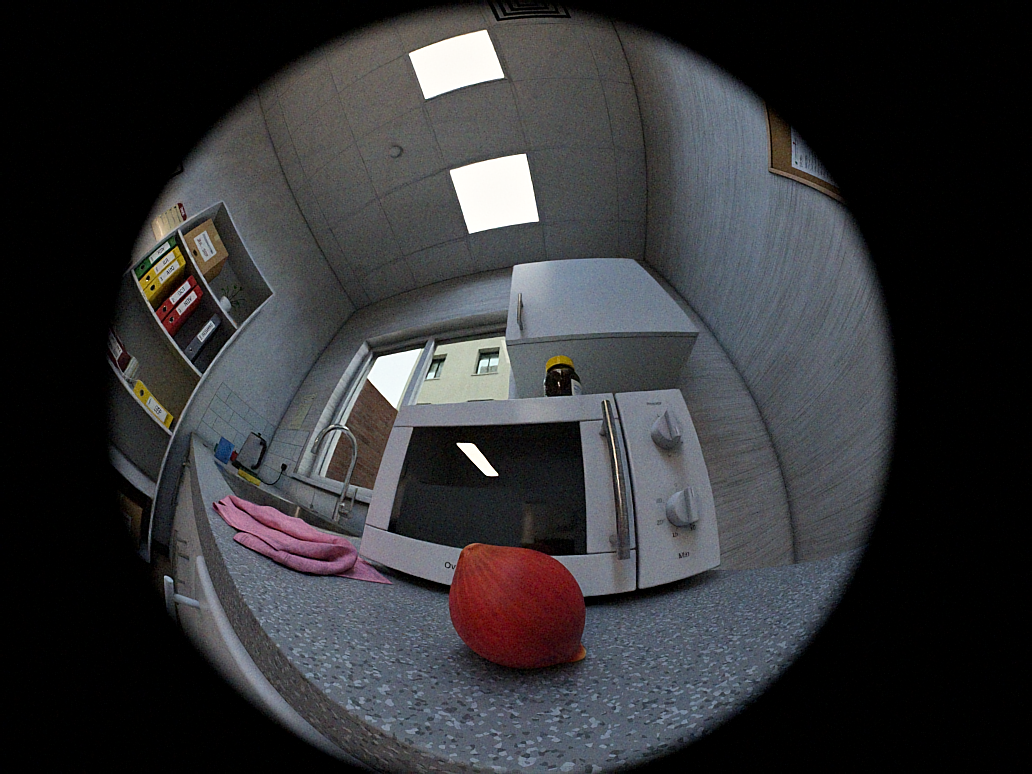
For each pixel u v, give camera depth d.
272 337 1.123
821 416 0.183
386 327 1.528
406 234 1.466
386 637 0.066
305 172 0.745
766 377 0.471
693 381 0.704
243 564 0.050
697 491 0.181
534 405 0.308
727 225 0.448
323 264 1.527
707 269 0.723
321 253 1.466
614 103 0.433
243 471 0.410
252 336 0.935
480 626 0.060
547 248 1.537
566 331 0.576
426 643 0.072
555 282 0.766
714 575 0.123
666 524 0.174
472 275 1.750
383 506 0.258
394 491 0.270
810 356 0.224
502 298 1.360
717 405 0.613
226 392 0.735
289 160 0.557
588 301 0.648
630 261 0.808
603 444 0.251
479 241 1.536
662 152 0.556
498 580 0.076
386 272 1.757
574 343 0.587
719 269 0.630
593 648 0.068
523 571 0.080
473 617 0.064
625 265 0.785
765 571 0.058
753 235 0.329
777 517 0.280
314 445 0.565
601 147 0.778
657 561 0.153
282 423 1.186
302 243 1.210
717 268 0.642
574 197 1.158
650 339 0.534
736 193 0.290
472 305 1.387
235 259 0.563
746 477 0.425
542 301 0.694
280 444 1.040
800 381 0.285
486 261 1.682
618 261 0.819
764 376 0.483
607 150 0.787
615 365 0.634
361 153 0.790
